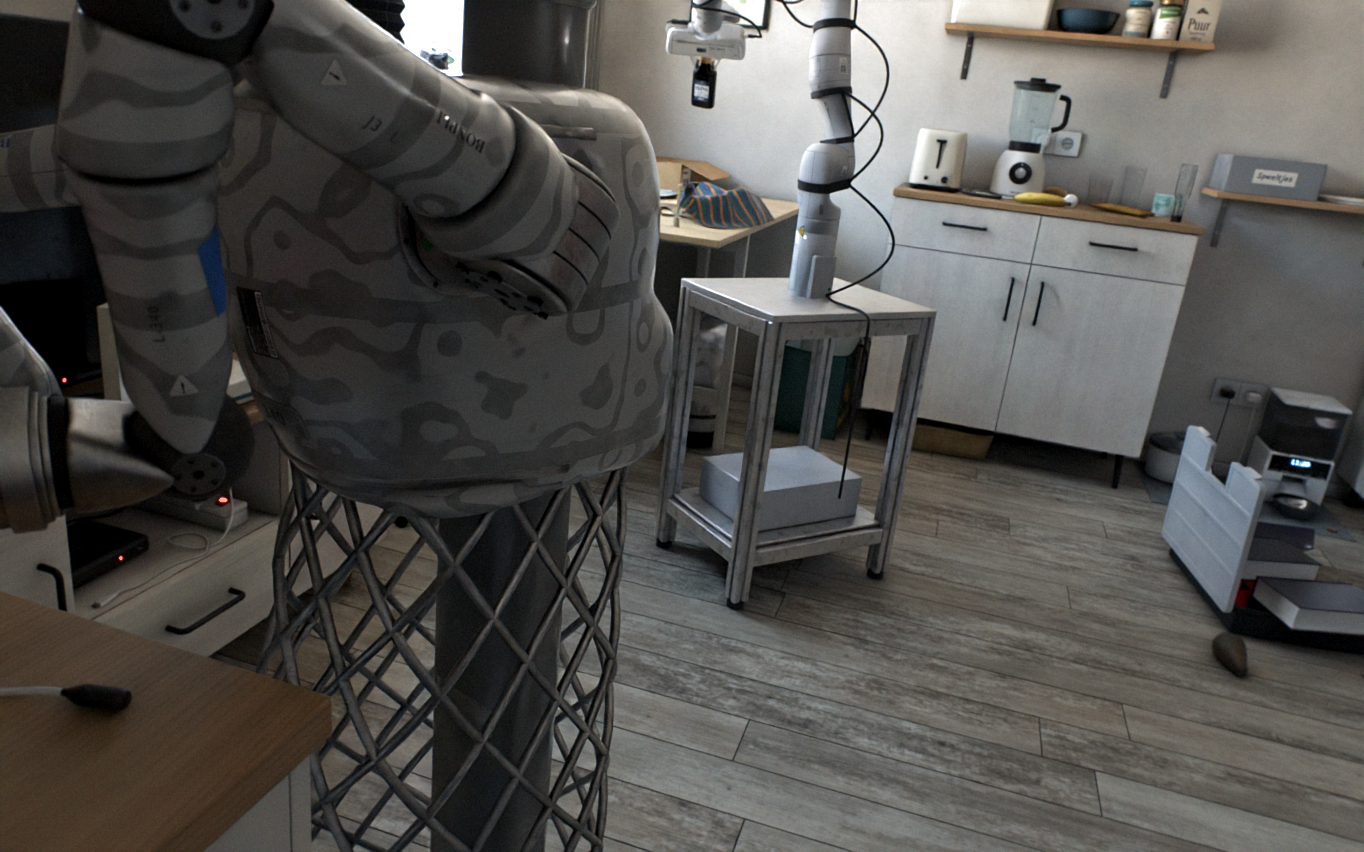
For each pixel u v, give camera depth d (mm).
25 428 413
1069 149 3279
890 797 1614
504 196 481
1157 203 3090
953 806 1607
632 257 713
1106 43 3049
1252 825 1634
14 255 1366
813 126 3535
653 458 3019
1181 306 3306
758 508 2096
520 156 486
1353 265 3116
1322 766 1814
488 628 729
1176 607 2388
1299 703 2018
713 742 1709
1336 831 1641
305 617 753
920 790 1638
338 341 606
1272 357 3259
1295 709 1994
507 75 721
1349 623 2168
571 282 532
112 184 370
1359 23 2947
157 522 1698
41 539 1268
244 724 497
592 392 721
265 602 1747
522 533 822
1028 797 1647
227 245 614
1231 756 1816
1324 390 3236
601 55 3712
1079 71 3216
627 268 710
